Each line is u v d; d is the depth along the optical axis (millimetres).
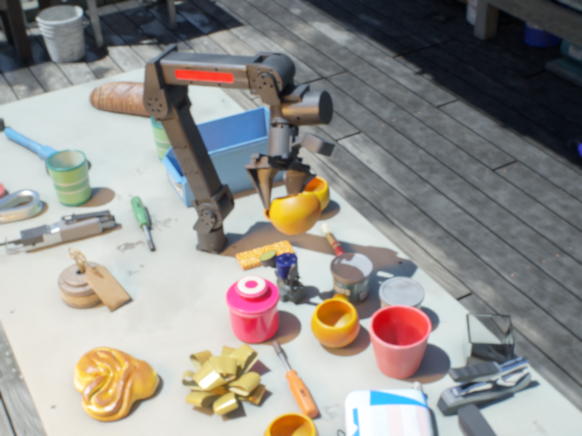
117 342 1548
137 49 4661
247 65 1436
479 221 3256
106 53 4658
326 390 1436
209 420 1390
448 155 3651
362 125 3889
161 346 1536
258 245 1774
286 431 1334
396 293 1525
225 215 1690
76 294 1601
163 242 1793
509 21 4814
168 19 4999
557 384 2556
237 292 1490
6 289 1682
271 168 1417
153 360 1508
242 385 1389
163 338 1553
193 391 1444
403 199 3388
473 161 3605
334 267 1591
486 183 3463
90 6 4542
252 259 1713
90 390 1396
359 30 4778
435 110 3984
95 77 4390
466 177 3505
